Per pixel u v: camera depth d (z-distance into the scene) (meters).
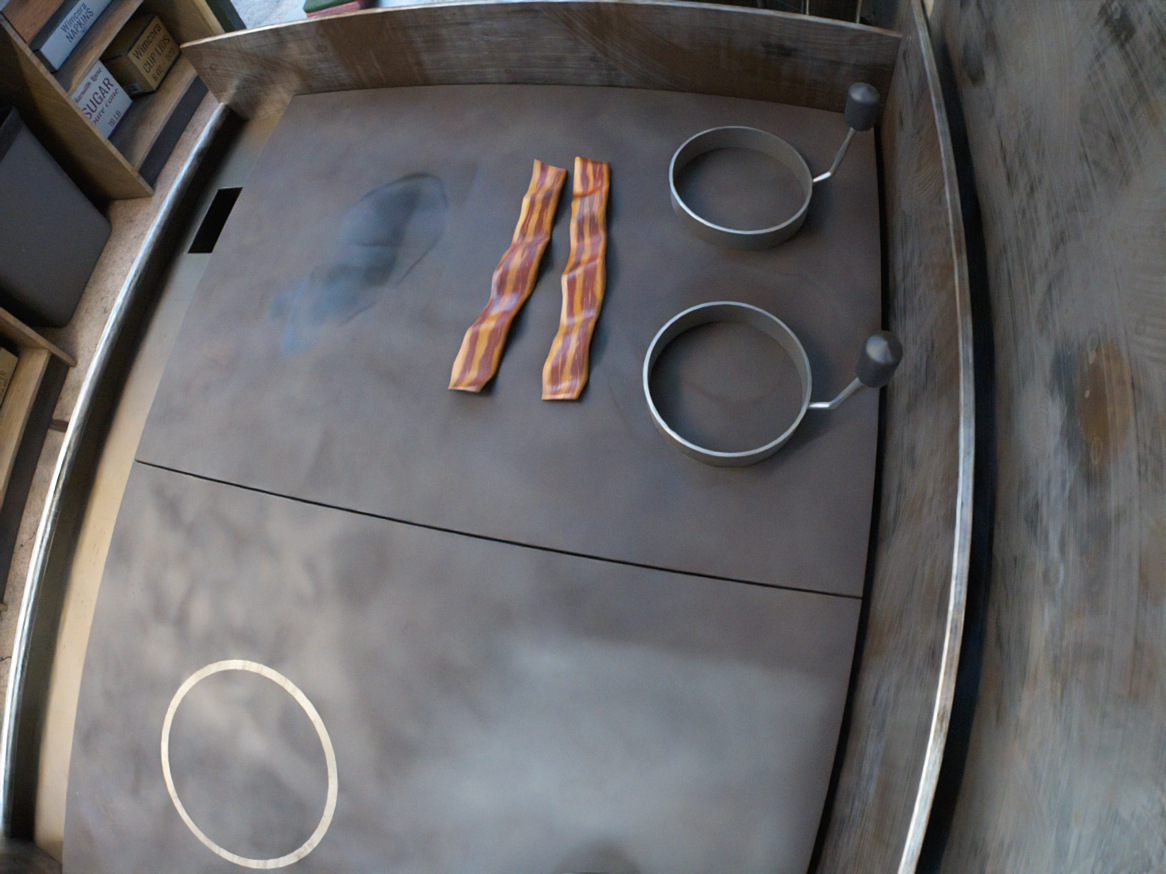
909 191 0.370
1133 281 0.157
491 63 0.494
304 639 0.393
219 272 0.495
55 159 1.678
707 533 0.380
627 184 0.461
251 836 0.357
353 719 0.374
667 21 0.422
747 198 0.445
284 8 2.104
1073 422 0.197
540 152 0.482
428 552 0.400
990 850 0.183
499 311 0.436
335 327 0.459
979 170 0.307
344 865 0.345
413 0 0.607
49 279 1.628
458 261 0.460
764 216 0.438
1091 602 0.166
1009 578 0.235
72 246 1.691
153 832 0.363
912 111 0.358
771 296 0.419
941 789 0.247
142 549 0.430
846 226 0.428
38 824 0.399
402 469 0.418
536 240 0.453
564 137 0.484
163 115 1.824
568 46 0.464
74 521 0.480
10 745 0.398
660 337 0.402
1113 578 0.156
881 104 0.440
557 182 0.465
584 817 0.340
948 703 0.224
